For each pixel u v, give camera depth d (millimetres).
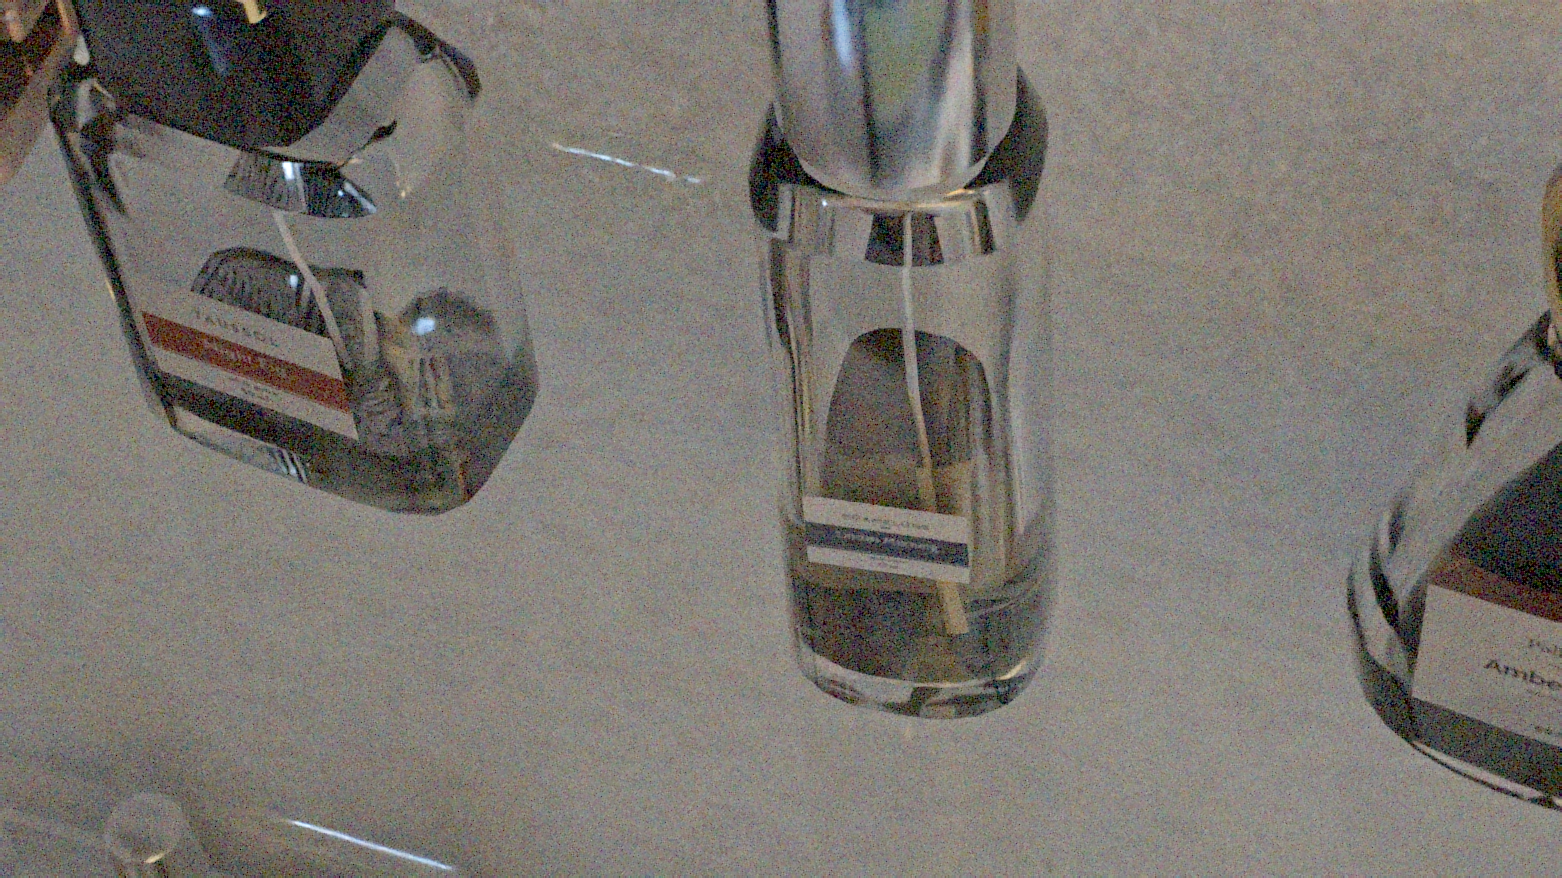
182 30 420
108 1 423
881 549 435
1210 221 512
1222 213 509
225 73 424
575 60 534
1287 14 473
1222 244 515
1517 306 503
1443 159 484
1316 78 480
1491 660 428
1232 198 506
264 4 417
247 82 425
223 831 798
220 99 429
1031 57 497
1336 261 509
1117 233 521
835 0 364
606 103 539
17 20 546
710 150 540
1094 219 521
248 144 434
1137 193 512
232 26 417
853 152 383
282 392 475
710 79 526
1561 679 425
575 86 539
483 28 535
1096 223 521
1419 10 463
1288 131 491
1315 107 485
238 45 420
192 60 425
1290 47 477
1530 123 473
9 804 828
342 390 467
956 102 378
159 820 703
